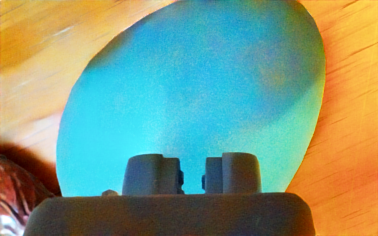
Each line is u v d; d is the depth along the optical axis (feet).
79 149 0.787
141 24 0.818
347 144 0.928
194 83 0.764
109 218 0.357
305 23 0.819
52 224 0.353
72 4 0.979
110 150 0.768
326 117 0.932
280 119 0.786
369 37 0.929
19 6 0.988
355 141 0.927
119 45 0.806
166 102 0.761
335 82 0.932
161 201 0.370
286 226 0.352
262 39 0.787
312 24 0.830
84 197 0.374
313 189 0.932
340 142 0.929
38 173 0.978
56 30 0.981
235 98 0.767
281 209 0.364
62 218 0.357
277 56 0.788
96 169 0.777
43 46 0.982
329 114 0.932
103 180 0.775
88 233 0.347
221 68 0.770
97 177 0.778
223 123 0.764
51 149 0.977
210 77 0.766
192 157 0.760
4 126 0.986
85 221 0.355
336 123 0.931
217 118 0.762
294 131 0.801
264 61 0.781
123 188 0.634
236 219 0.357
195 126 0.759
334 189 0.929
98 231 0.348
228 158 0.658
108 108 0.774
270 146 0.784
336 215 0.927
